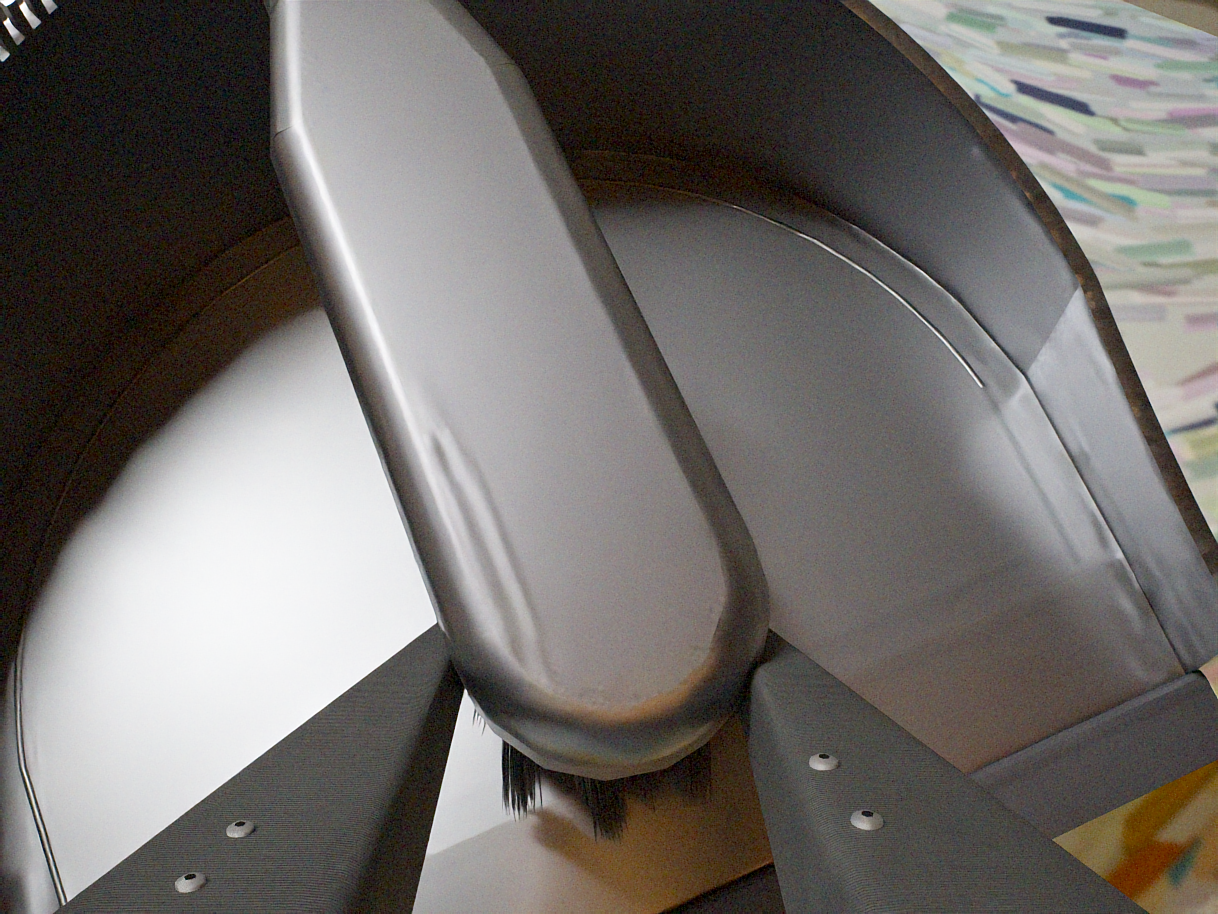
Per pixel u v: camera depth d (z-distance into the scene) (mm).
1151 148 386
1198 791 254
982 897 89
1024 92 401
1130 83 407
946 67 408
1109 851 246
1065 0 436
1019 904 88
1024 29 424
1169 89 406
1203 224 365
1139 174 378
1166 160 383
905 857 96
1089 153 383
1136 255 355
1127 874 243
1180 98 403
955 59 411
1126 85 406
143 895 89
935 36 419
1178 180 377
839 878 94
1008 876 92
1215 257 356
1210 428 316
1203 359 331
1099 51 418
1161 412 318
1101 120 394
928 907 88
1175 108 400
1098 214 366
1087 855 245
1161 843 247
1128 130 391
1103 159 382
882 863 95
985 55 413
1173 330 337
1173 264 353
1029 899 89
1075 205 368
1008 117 393
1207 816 251
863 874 93
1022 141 386
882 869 94
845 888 92
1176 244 359
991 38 420
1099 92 403
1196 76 411
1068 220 363
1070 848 246
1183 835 248
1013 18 428
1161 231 362
